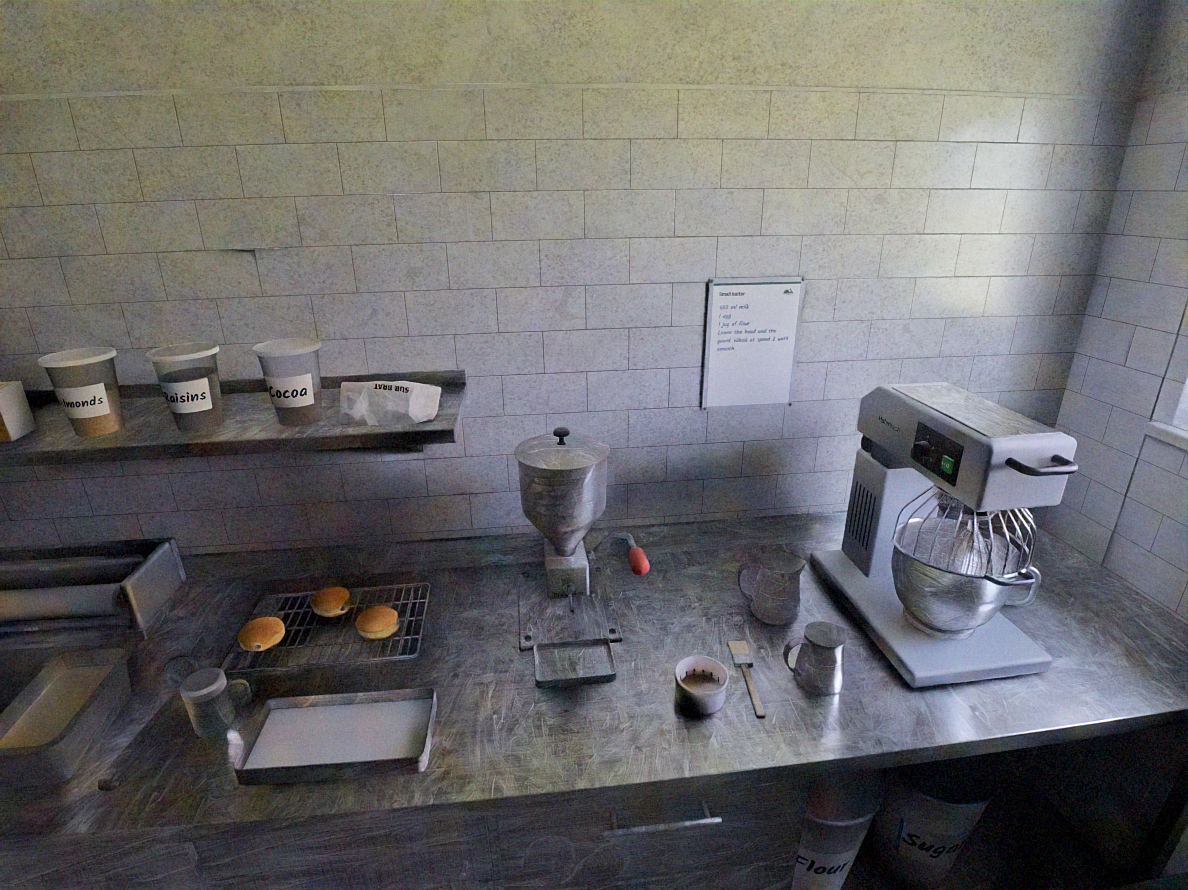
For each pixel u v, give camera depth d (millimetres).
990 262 1468
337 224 1278
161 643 1315
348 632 1349
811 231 1394
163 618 1385
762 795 1068
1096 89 1349
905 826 1424
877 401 1336
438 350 1397
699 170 1320
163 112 1167
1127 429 1449
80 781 989
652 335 1441
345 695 1127
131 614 1292
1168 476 1358
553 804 987
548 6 1181
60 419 1220
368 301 1341
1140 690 1140
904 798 1399
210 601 1458
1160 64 1308
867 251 1425
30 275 1242
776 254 1404
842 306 1467
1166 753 1380
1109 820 1533
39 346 1294
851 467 1632
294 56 1162
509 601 1450
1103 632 1299
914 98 1313
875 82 1296
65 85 1133
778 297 1436
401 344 1383
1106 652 1241
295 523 1511
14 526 1432
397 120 1221
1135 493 1440
